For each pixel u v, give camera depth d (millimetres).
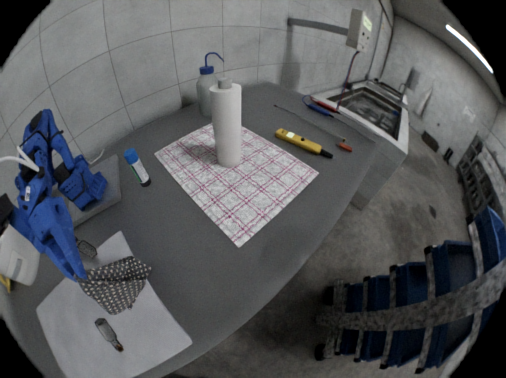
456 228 1133
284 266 252
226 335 185
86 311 161
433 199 1459
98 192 288
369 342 370
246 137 440
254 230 285
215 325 194
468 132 1285
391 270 440
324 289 977
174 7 263
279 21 516
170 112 546
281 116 529
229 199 321
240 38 497
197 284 231
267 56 648
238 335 805
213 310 208
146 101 451
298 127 491
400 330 258
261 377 611
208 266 249
